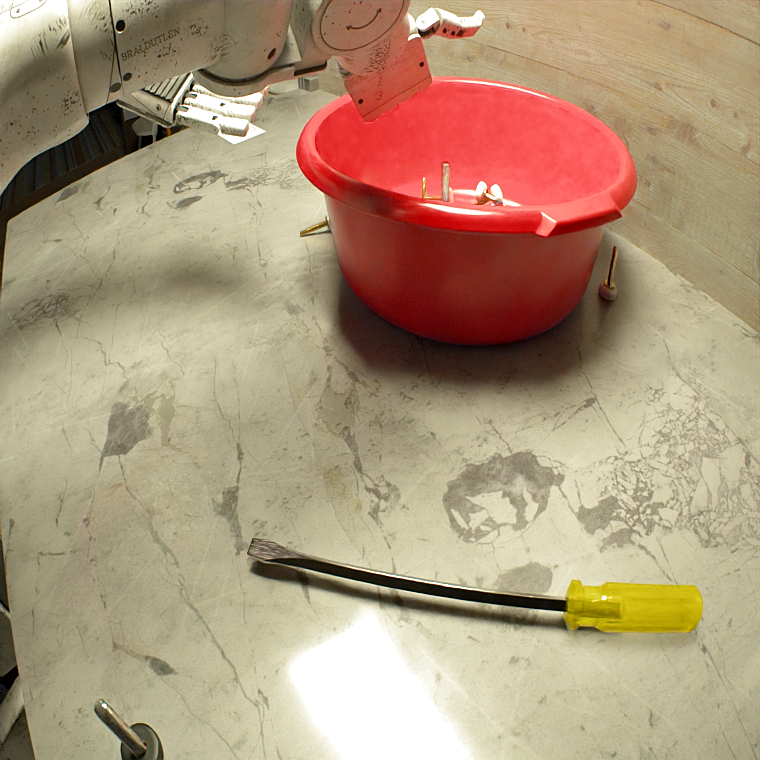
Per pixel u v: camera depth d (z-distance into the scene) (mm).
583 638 307
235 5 267
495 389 472
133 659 302
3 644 451
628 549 348
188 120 489
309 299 580
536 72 689
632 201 631
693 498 371
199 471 418
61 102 233
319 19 308
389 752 268
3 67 197
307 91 1201
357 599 340
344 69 419
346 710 287
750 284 509
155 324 564
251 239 685
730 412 432
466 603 334
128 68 254
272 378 494
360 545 369
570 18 604
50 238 766
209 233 707
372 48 363
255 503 396
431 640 317
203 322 561
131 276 644
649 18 506
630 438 422
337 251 556
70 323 579
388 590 344
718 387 457
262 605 336
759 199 464
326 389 481
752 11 385
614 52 569
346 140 635
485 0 712
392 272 476
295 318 557
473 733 273
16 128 222
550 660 300
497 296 457
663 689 271
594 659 295
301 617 331
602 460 408
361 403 467
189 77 499
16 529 367
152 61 262
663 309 550
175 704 284
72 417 464
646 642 297
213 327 554
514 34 695
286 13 300
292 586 347
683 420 431
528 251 430
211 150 955
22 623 307
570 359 496
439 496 396
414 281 468
